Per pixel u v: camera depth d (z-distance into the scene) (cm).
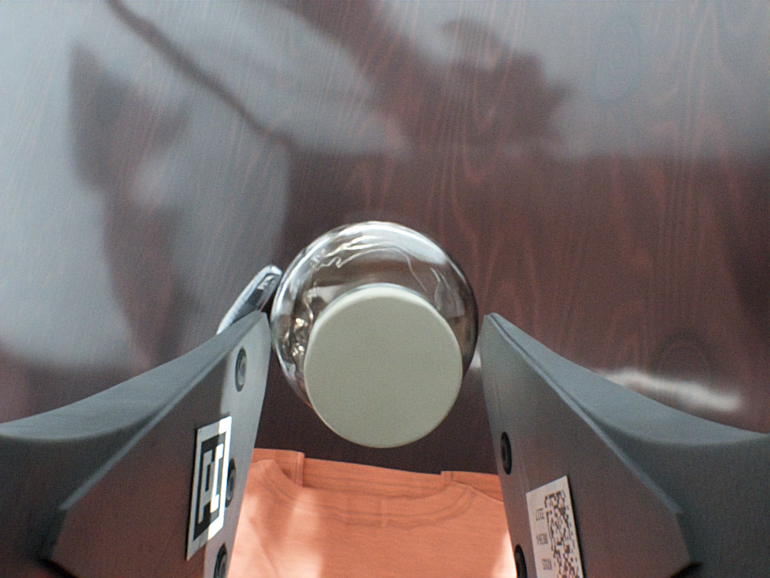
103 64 67.6
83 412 7.9
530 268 46.2
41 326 62.6
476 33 52.0
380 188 52.1
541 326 45.0
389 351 10.5
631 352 42.5
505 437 12.5
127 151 63.5
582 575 8.5
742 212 41.9
